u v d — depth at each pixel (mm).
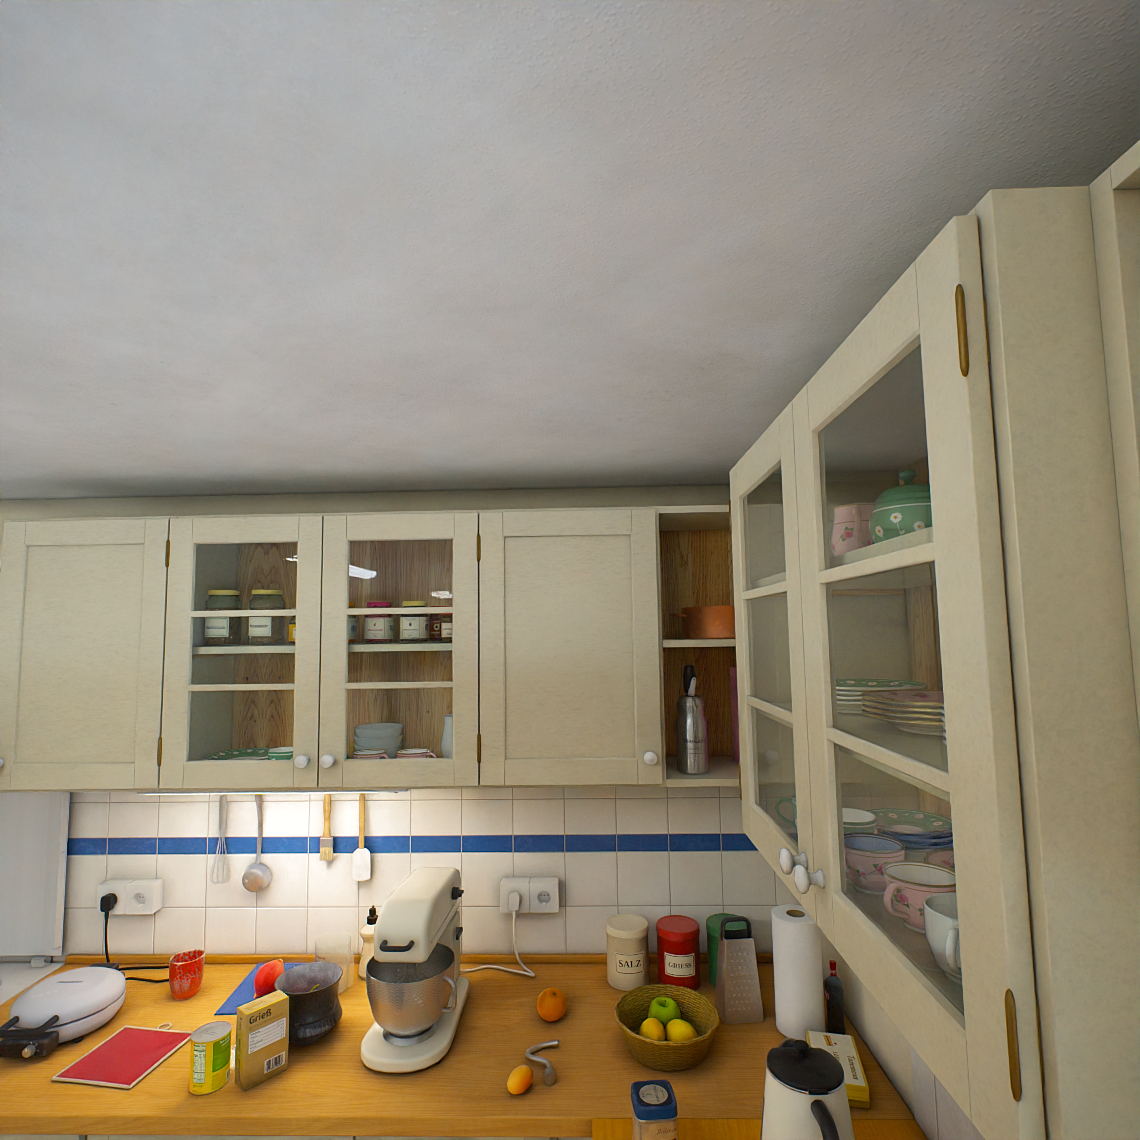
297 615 1672
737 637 1241
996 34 493
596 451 1611
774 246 761
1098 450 465
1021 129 588
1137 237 457
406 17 473
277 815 1946
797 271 815
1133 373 449
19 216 687
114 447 1518
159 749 1648
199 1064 1361
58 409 1263
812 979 1511
